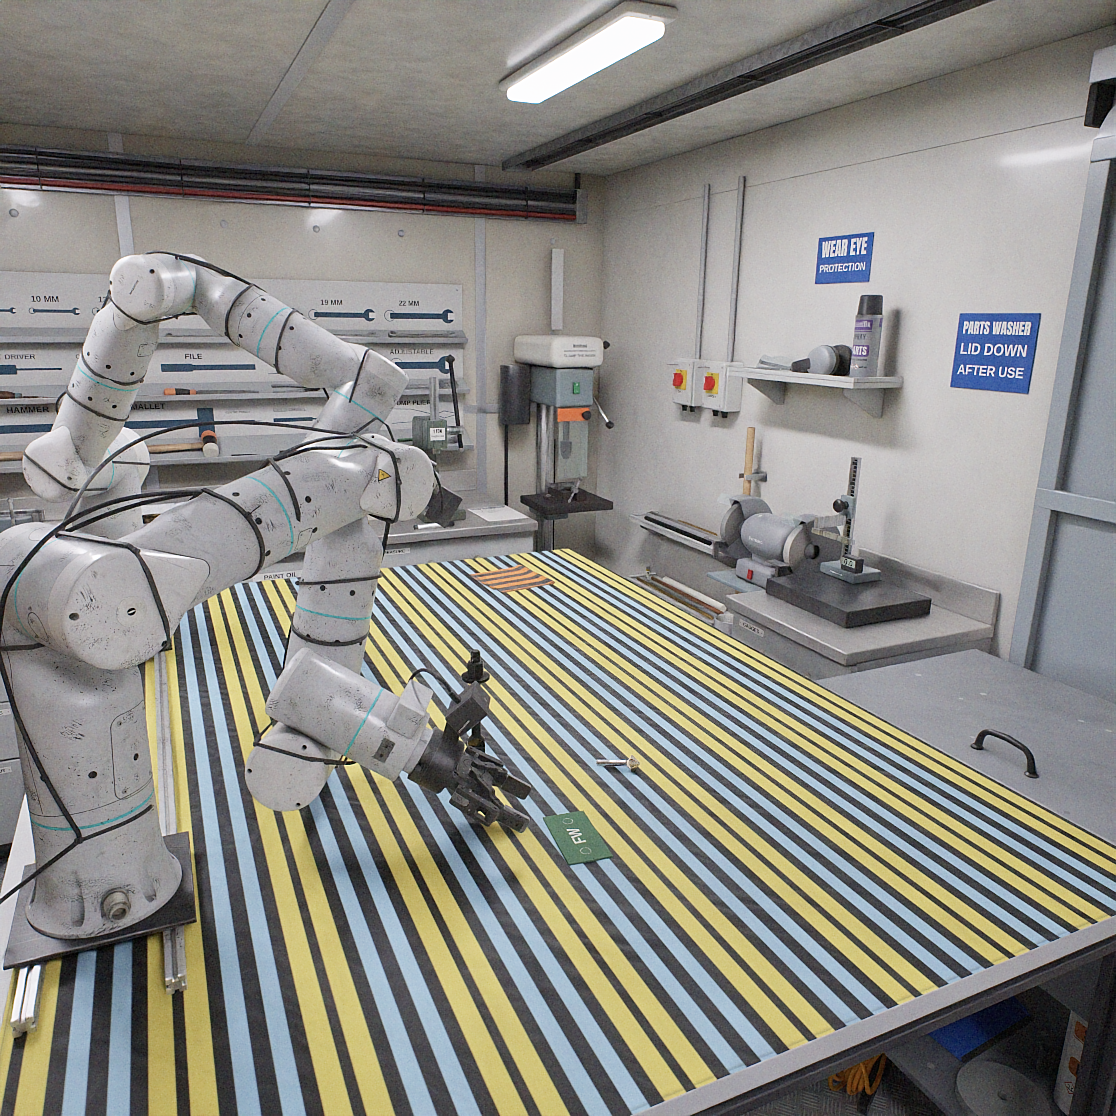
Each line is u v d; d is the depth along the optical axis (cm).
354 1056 80.0
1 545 86.9
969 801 124.1
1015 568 188.9
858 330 209.4
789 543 223.0
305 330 145.9
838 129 223.1
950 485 202.3
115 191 268.9
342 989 88.0
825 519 211.2
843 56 179.5
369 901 101.3
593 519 369.9
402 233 307.8
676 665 172.0
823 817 119.7
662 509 319.9
